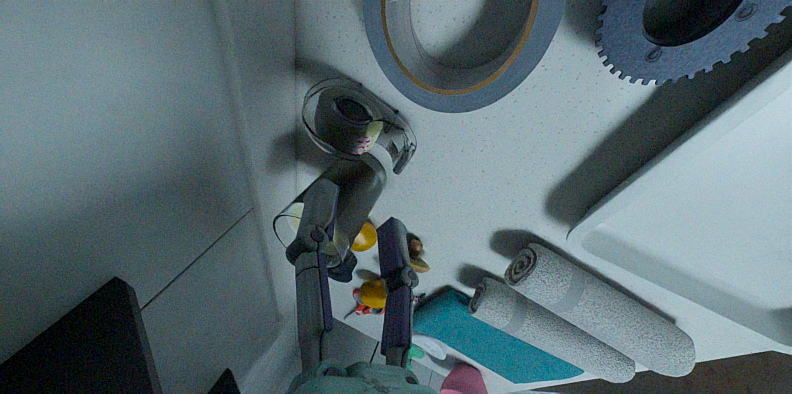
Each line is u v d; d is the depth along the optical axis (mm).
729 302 231
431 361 654
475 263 347
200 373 395
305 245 106
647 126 184
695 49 130
